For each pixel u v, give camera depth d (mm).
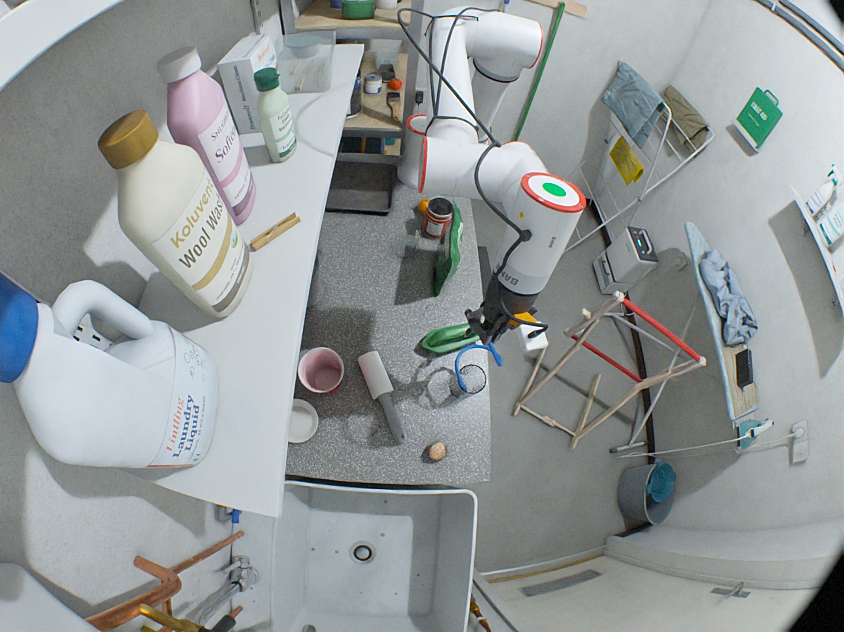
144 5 229
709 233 1072
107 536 222
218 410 295
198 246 250
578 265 1976
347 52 692
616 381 1585
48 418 102
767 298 683
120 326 193
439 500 883
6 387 141
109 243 296
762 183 661
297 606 633
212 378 291
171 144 202
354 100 1009
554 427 1479
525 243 335
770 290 666
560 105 1553
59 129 184
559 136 1761
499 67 540
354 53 688
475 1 1094
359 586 734
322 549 796
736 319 709
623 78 1115
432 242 924
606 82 1321
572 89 1433
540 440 1450
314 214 416
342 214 968
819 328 358
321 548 798
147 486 335
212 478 260
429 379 738
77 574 143
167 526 355
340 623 615
